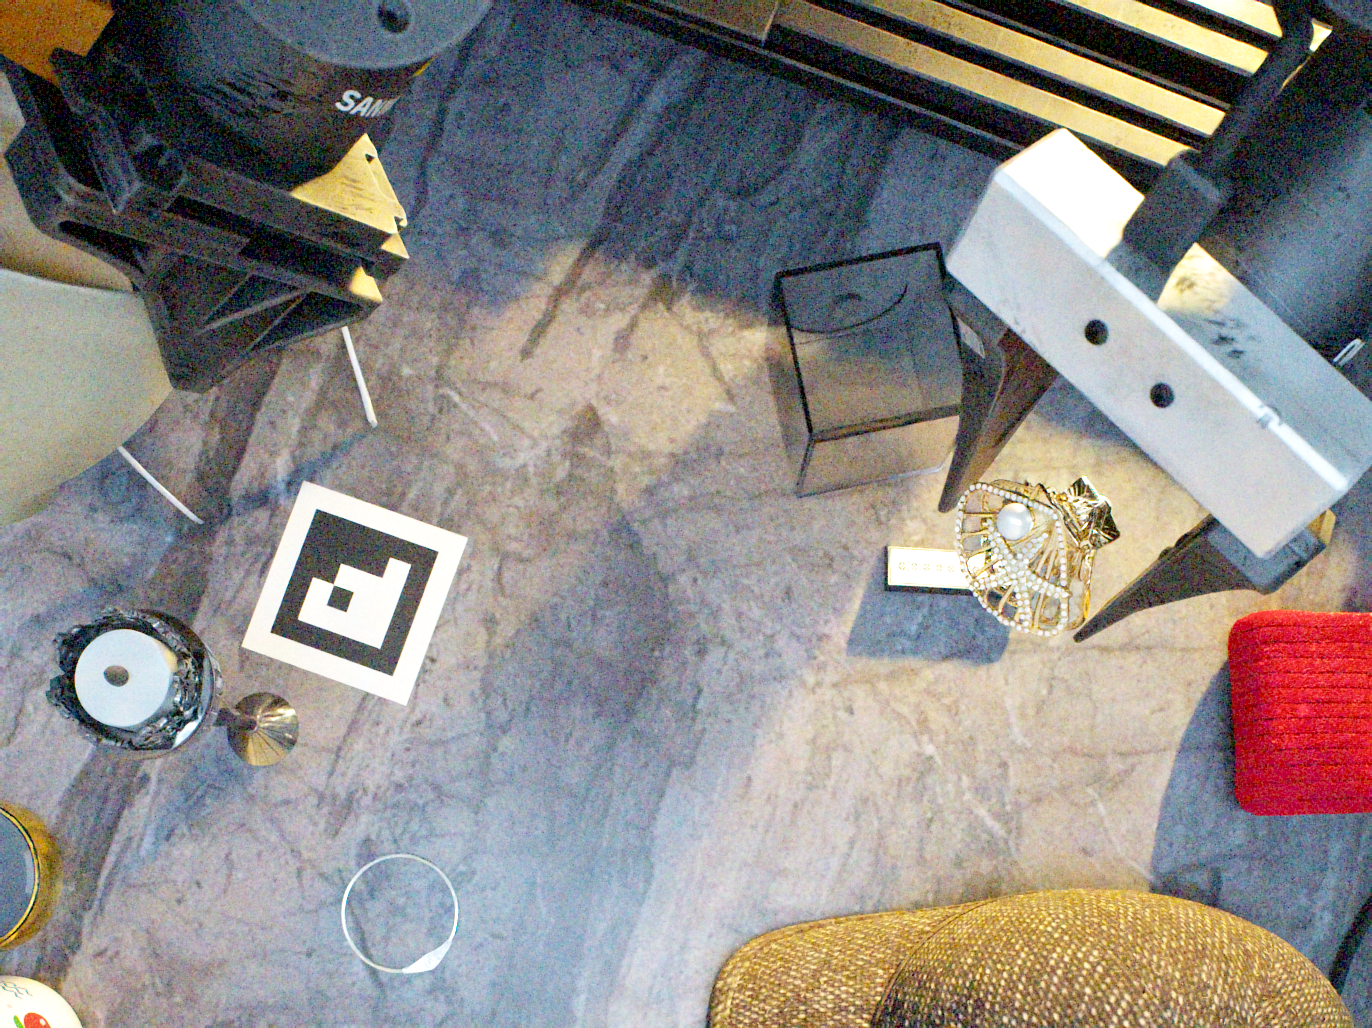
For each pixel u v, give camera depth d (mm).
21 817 561
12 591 582
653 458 584
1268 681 545
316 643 581
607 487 584
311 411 585
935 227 588
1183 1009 437
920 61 550
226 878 577
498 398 585
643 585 582
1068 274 218
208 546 583
